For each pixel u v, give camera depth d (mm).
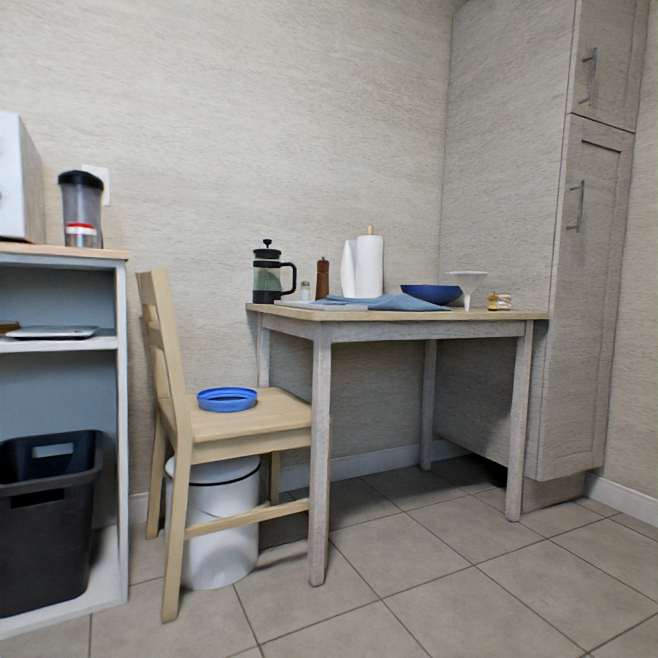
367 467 1880
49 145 1255
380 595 1141
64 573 1054
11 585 1006
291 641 986
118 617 1045
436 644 991
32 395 1267
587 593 1182
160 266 1422
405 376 1944
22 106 1219
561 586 1205
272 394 1430
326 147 1657
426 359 1905
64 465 1300
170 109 1392
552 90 1454
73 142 1281
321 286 1580
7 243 900
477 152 1742
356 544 1363
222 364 1549
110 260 1001
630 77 1524
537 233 1507
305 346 1696
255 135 1526
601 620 1087
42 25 1224
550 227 1464
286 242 1618
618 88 1512
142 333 1416
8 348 939
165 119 1388
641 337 1577
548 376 1480
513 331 1435
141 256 1393
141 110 1354
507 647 992
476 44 1743
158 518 1365
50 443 1282
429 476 1886
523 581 1218
